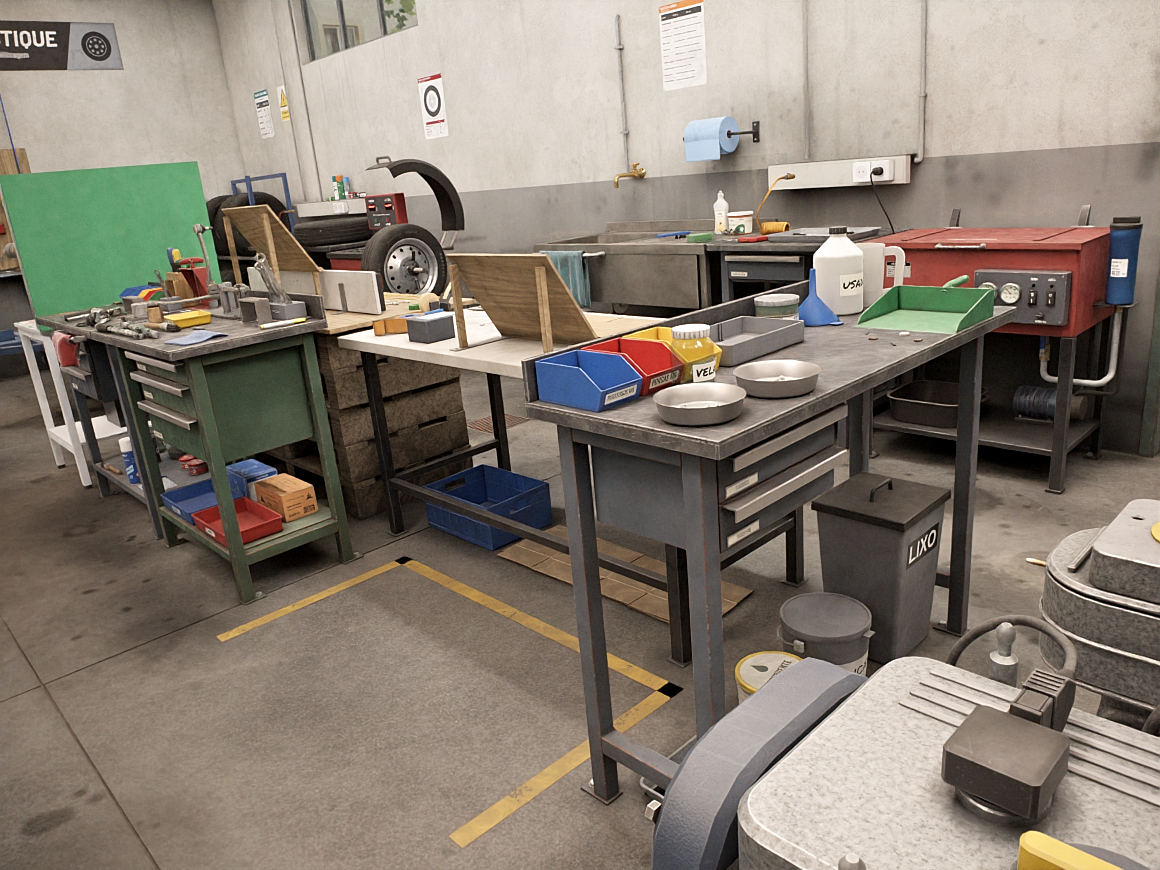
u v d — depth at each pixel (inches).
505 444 139.57
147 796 75.41
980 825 11.72
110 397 139.83
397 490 126.36
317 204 290.67
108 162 300.75
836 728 14.02
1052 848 9.95
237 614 107.66
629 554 113.28
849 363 63.14
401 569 116.13
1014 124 131.00
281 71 288.24
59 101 287.15
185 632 104.26
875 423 138.35
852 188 153.40
